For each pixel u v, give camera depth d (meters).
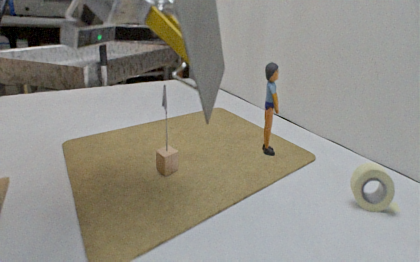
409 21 0.434
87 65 0.949
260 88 0.786
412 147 0.451
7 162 0.445
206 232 0.318
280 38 0.702
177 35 0.313
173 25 0.337
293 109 0.685
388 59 0.467
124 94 0.867
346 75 0.545
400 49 0.450
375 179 0.359
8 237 0.298
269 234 0.320
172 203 0.359
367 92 0.507
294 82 0.674
